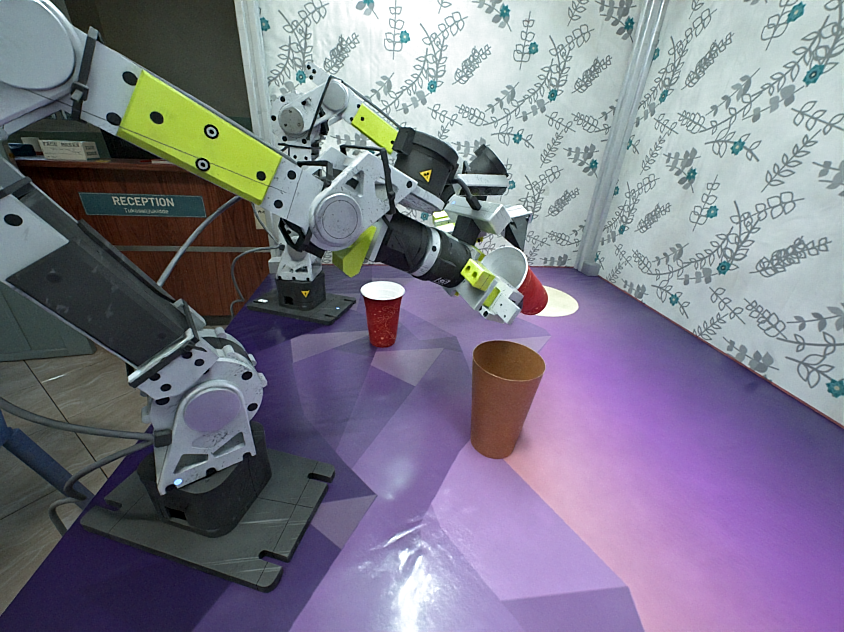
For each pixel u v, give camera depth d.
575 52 0.877
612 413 0.521
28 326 1.823
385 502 0.376
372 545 0.336
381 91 0.870
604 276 1.053
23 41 0.160
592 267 1.066
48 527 1.117
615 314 0.836
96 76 0.184
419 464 0.422
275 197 0.260
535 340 0.706
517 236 0.568
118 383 1.752
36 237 0.194
